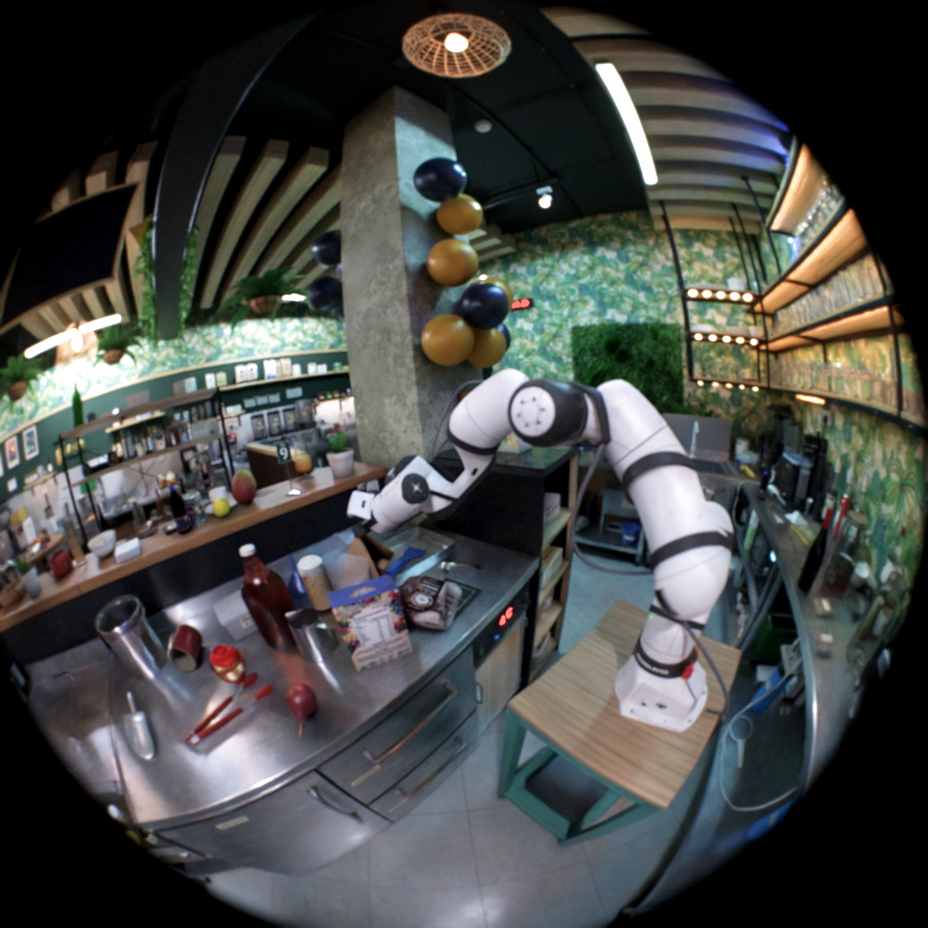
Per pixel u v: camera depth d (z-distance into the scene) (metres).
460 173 0.708
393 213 0.916
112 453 1.095
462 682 0.704
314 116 0.729
